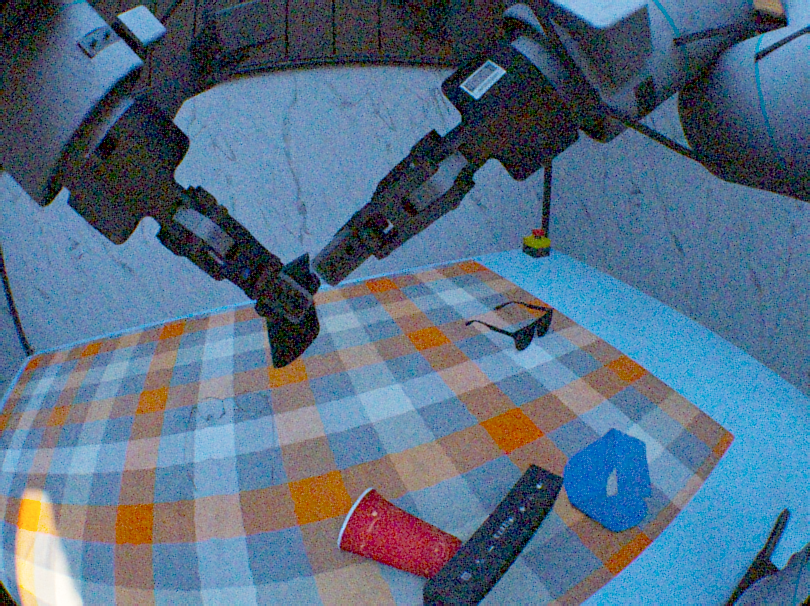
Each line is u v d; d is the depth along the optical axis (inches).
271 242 34.99
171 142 5.75
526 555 12.33
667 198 29.17
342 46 33.52
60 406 18.46
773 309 19.05
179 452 17.36
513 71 6.00
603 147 35.40
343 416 21.15
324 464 17.73
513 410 21.00
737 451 13.89
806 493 7.61
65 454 14.37
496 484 16.20
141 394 21.72
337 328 30.64
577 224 42.58
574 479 15.65
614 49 4.33
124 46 4.16
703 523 10.80
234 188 31.43
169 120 5.91
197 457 17.25
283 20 29.69
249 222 33.31
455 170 6.57
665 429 17.43
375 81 32.71
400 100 34.51
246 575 11.22
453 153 6.80
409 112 35.40
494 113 6.34
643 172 31.21
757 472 11.74
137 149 5.03
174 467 16.24
